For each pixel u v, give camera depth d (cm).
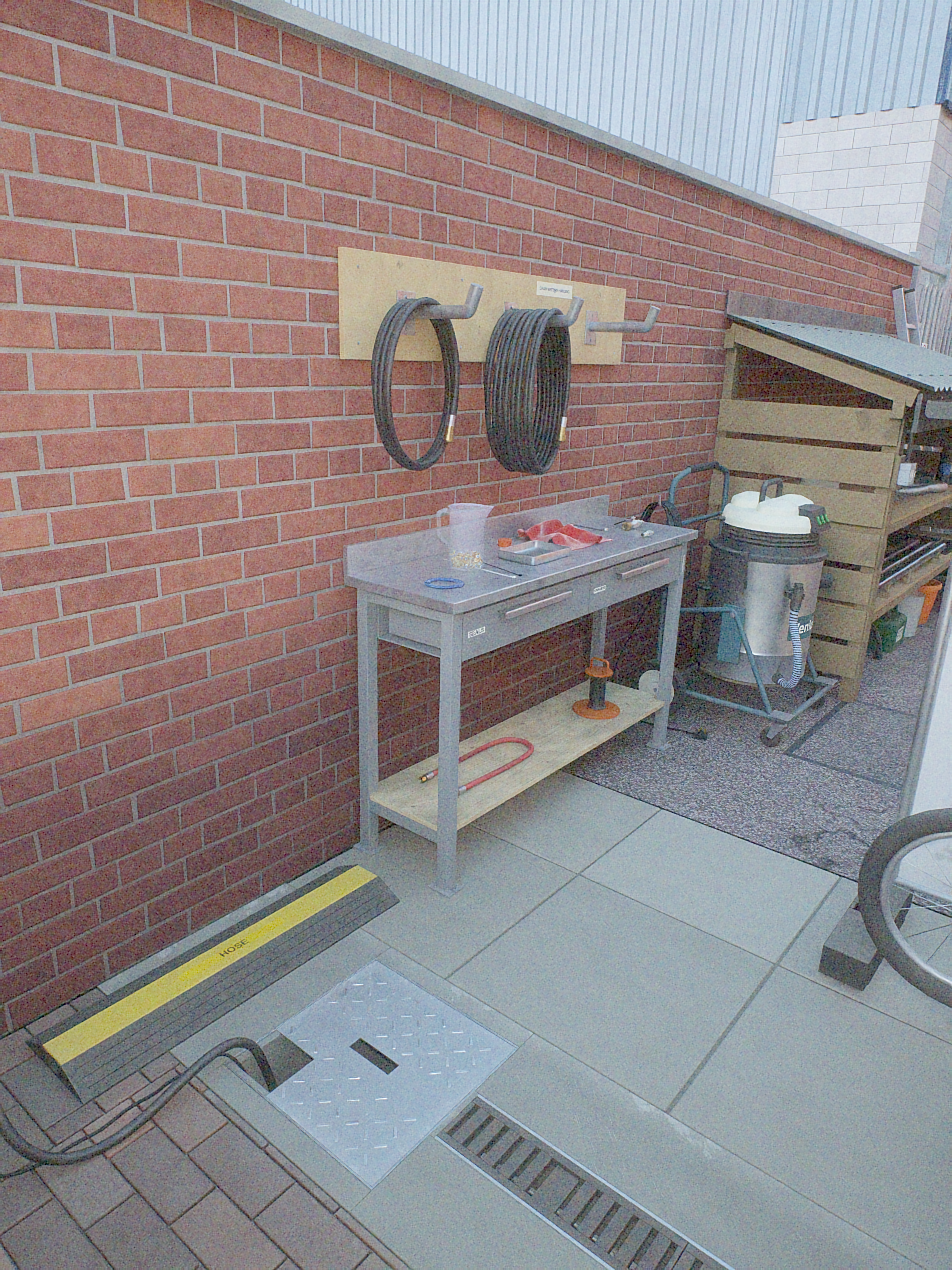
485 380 258.6
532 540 282.6
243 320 194.6
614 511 342.6
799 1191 159.1
